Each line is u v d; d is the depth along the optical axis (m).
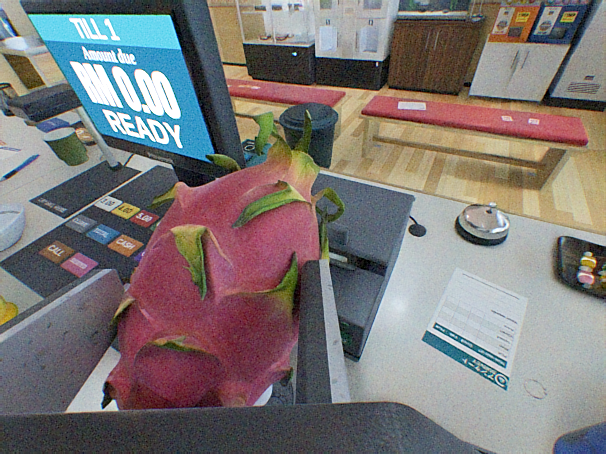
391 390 0.323
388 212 0.354
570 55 2.794
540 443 0.281
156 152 0.460
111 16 0.311
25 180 0.713
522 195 2.008
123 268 0.421
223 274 0.082
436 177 2.227
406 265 0.450
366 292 0.304
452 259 0.453
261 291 0.082
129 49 0.330
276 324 0.087
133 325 0.080
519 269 0.432
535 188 2.056
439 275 0.433
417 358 0.346
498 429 0.291
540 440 0.282
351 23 3.339
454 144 2.586
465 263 0.446
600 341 0.348
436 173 2.267
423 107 2.172
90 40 0.352
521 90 3.077
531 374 0.326
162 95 0.355
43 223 0.582
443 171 2.282
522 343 0.352
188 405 0.077
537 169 2.055
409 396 0.317
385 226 0.336
